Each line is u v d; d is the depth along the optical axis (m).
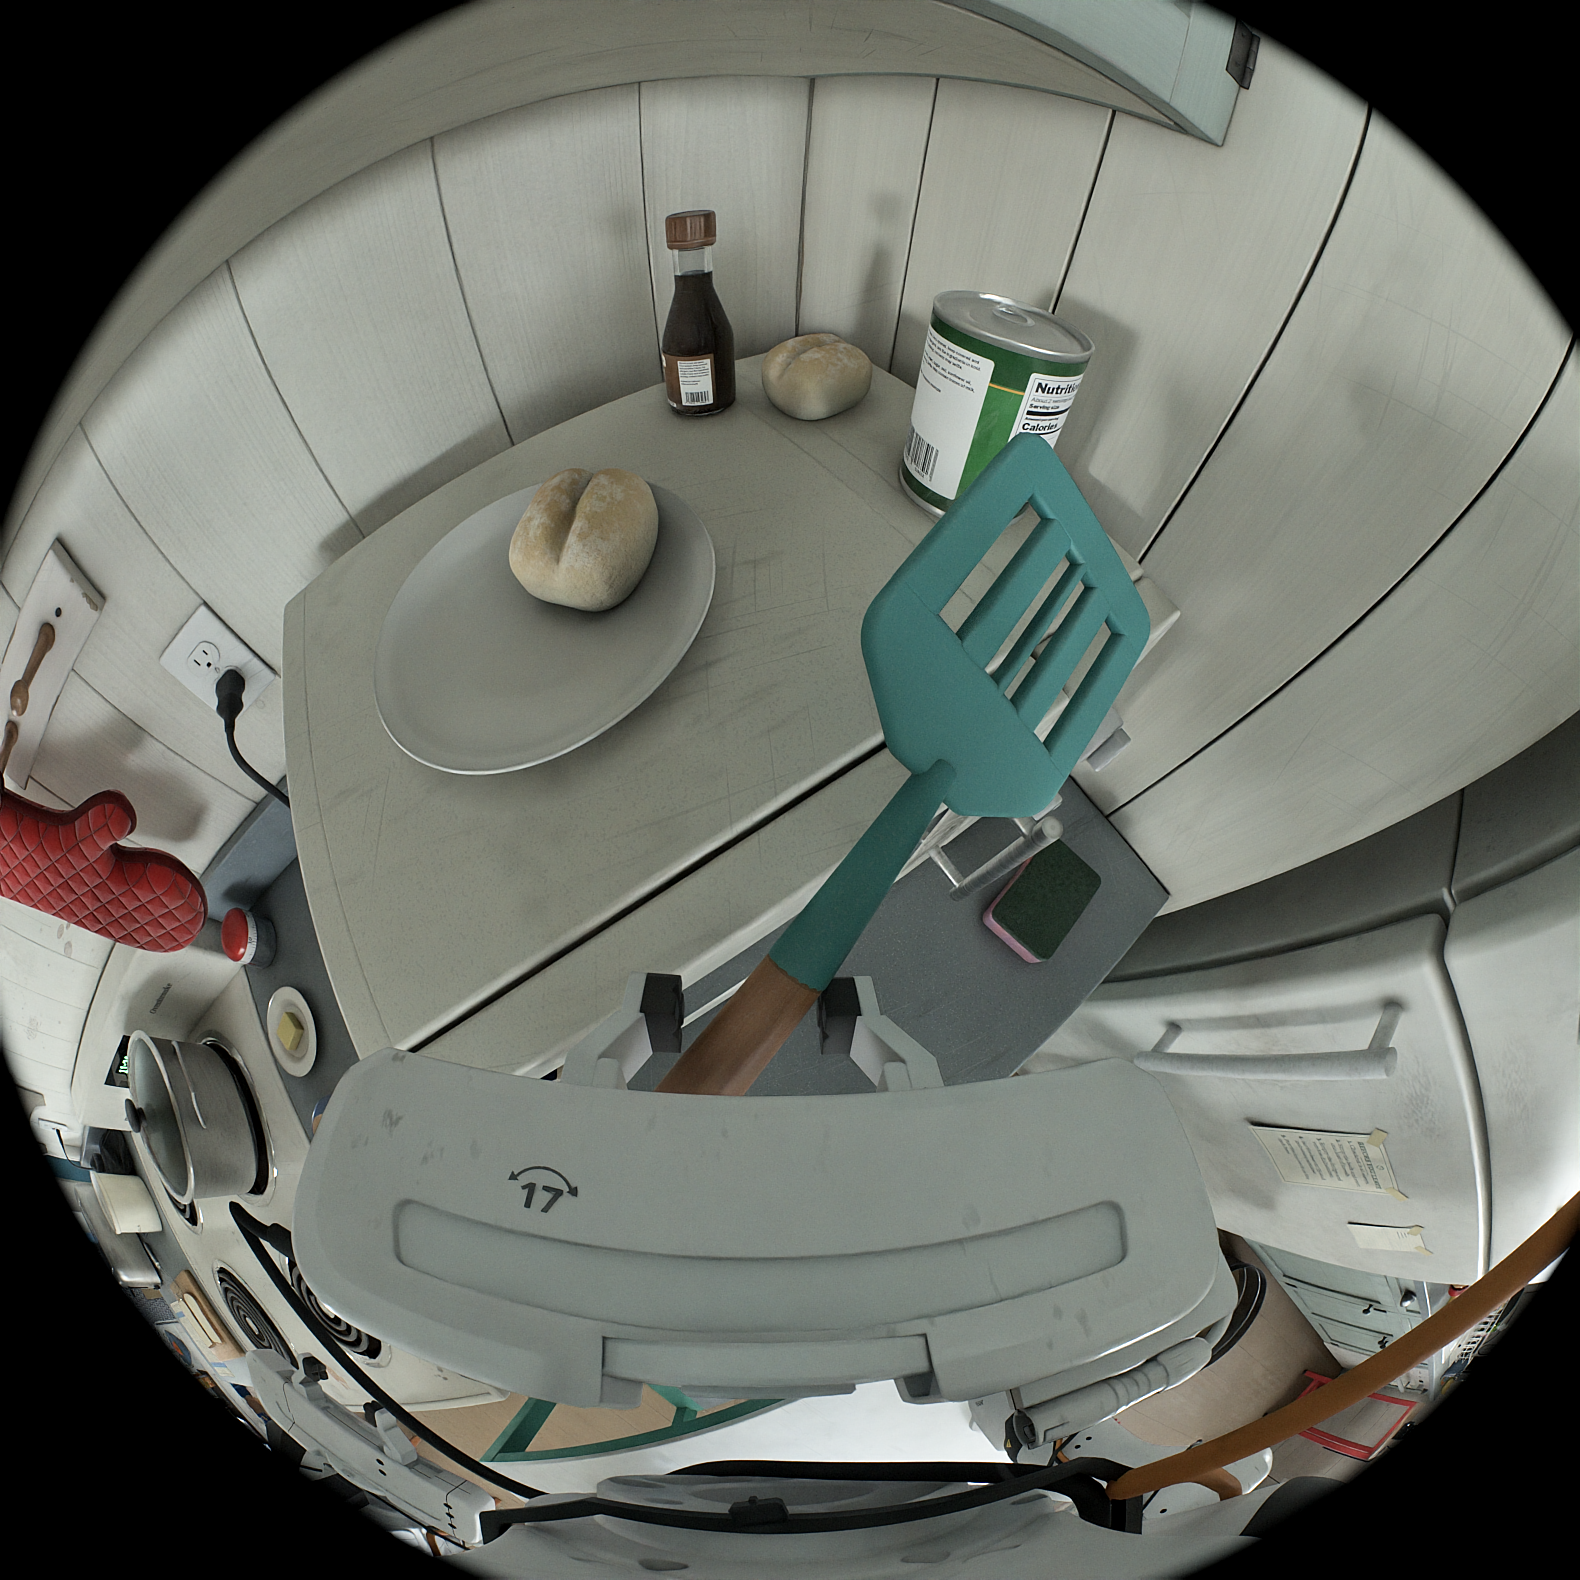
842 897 0.141
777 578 0.241
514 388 0.296
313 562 0.268
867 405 0.306
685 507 0.230
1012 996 0.436
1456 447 0.086
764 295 0.354
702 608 0.208
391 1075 0.085
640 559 0.209
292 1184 0.273
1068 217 0.169
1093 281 0.196
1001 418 0.199
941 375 0.196
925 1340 0.057
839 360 0.263
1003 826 0.493
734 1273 0.069
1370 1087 0.257
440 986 0.165
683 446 0.278
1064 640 0.159
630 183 0.193
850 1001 0.144
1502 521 0.081
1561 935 0.077
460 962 0.169
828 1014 0.139
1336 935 0.321
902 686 0.138
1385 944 0.241
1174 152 0.086
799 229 0.302
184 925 0.218
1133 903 0.473
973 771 0.155
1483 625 0.120
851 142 0.197
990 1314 0.061
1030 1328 0.057
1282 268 0.104
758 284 0.340
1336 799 0.267
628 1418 0.706
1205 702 0.335
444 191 0.115
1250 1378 0.658
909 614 0.133
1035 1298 0.063
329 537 0.266
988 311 0.183
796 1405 0.334
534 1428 0.333
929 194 0.210
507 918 0.177
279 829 0.376
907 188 0.214
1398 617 0.172
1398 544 0.151
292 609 0.226
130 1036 0.181
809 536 0.253
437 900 0.177
